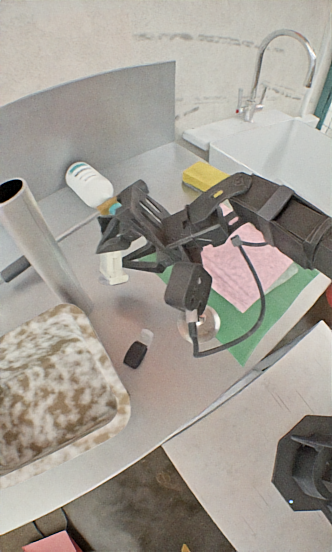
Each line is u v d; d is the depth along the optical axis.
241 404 0.433
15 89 0.350
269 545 0.274
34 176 0.490
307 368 0.464
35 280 0.424
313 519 0.292
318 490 0.271
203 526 0.745
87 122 0.476
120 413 0.233
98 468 0.267
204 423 0.416
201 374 0.340
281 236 0.211
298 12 0.510
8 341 0.272
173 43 0.458
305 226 0.190
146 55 0.452
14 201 0.177
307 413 0.413
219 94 0.674
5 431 0.280
